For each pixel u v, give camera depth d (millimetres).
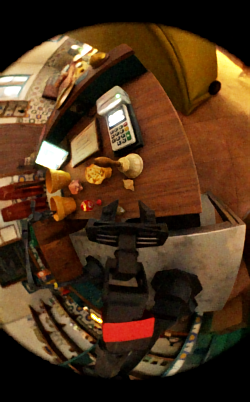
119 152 351
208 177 786
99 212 482
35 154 656
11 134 808
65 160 542
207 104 575
